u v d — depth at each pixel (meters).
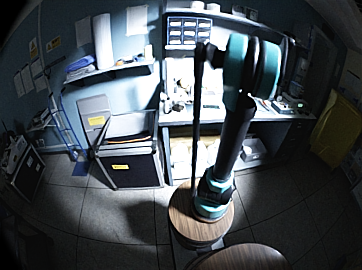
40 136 1.290
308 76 2.169
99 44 0.780
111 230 1.052
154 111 1.461
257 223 1.227
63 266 0.505
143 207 1.315
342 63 1.369
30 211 0.704
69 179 1.357
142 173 1.216
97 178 1.478
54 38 0.623
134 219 1.198
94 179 1.458
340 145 1.365
